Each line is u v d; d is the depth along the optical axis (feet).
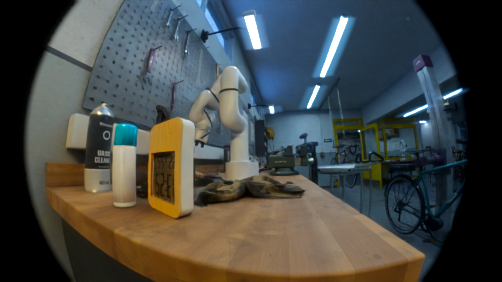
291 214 0.615
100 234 0.383
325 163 16.222
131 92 1.530
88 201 0.579
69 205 0.472
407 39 4.778
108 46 1.131
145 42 1.640
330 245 0.330
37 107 0.585
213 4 4.230
